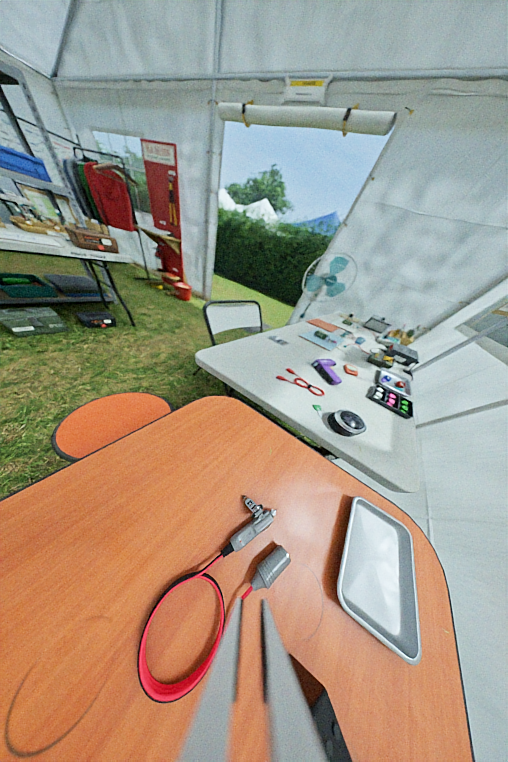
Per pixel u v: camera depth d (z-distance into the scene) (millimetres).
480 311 988
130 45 1488
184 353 1560
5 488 637
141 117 1743
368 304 1600
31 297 1485
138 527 215
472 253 1118
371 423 489
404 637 196
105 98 1826
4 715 125
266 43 1106
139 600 175
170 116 1597
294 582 212
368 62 961
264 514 245
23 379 982
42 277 2003
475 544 282
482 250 1091
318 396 524
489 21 759
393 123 996
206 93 1373
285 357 666
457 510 336
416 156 1030
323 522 270
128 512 223
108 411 564
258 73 1174
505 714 174
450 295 1279
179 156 1758
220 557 206
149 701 140
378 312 1592
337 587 207
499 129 859
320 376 622
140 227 2105
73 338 1346
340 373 681
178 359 1477
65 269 2356
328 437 408
